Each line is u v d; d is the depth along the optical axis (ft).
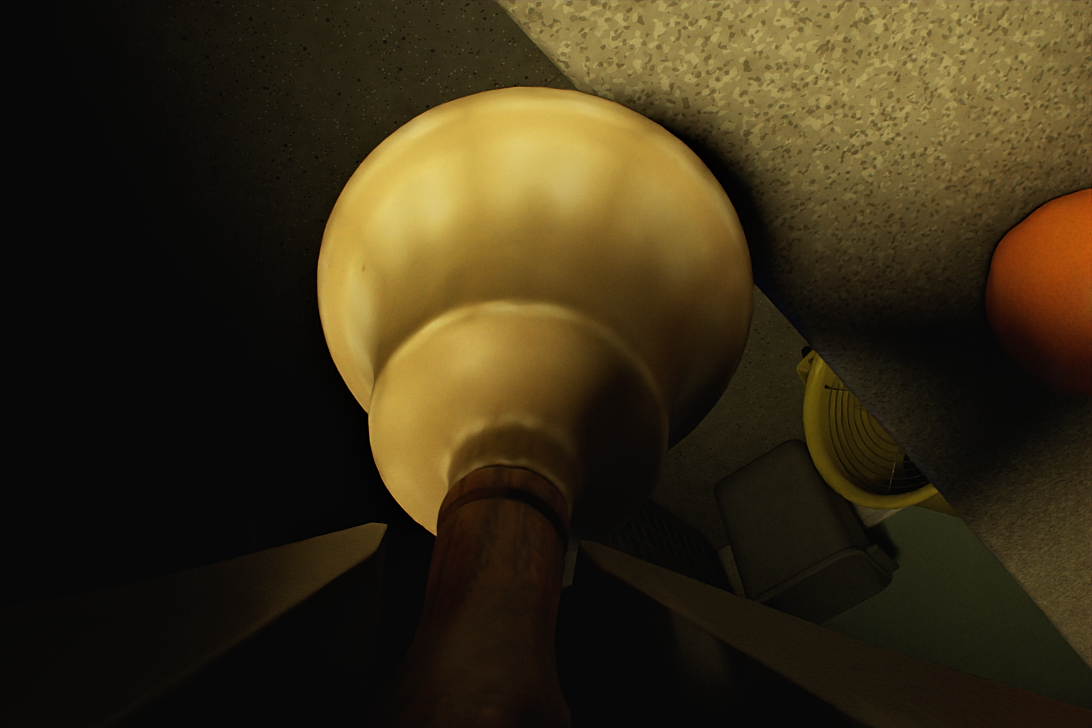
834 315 0.989
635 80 0.748
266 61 3.757
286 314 4.683
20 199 3.922
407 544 6.212
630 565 0.274
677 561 6.114
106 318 4.459
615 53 0.727
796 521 5.939
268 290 4.557
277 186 4.172
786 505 6.036
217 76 3.754
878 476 5.272
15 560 5.531
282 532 5.264
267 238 4.350
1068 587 1.615
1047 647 5.510
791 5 0.728
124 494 5.330
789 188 0.857
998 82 0.819
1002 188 0.911
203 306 4.538
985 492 1.313
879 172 0.865
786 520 5.984
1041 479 1.324
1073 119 0.867
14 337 4.411
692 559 6.362
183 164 3.992
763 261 0.914
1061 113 0.859
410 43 3.840
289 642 0.183
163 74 3.694
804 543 5.832
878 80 0.793
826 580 6.274
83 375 4.667
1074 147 0.892
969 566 6.007
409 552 6.279
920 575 6.169
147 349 4.644
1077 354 0.855
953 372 1.101
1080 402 1.208
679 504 6.539
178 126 3.866
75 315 4.405
